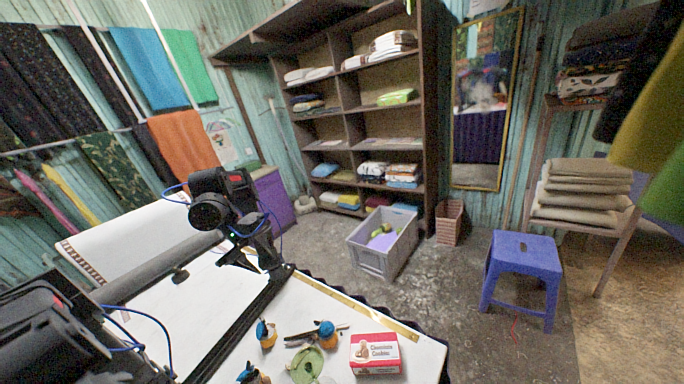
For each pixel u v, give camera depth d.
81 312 0.368
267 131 2.820
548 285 1.107
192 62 2.017
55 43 1.482
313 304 0.758
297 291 0.824
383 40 1.519
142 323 0.836
